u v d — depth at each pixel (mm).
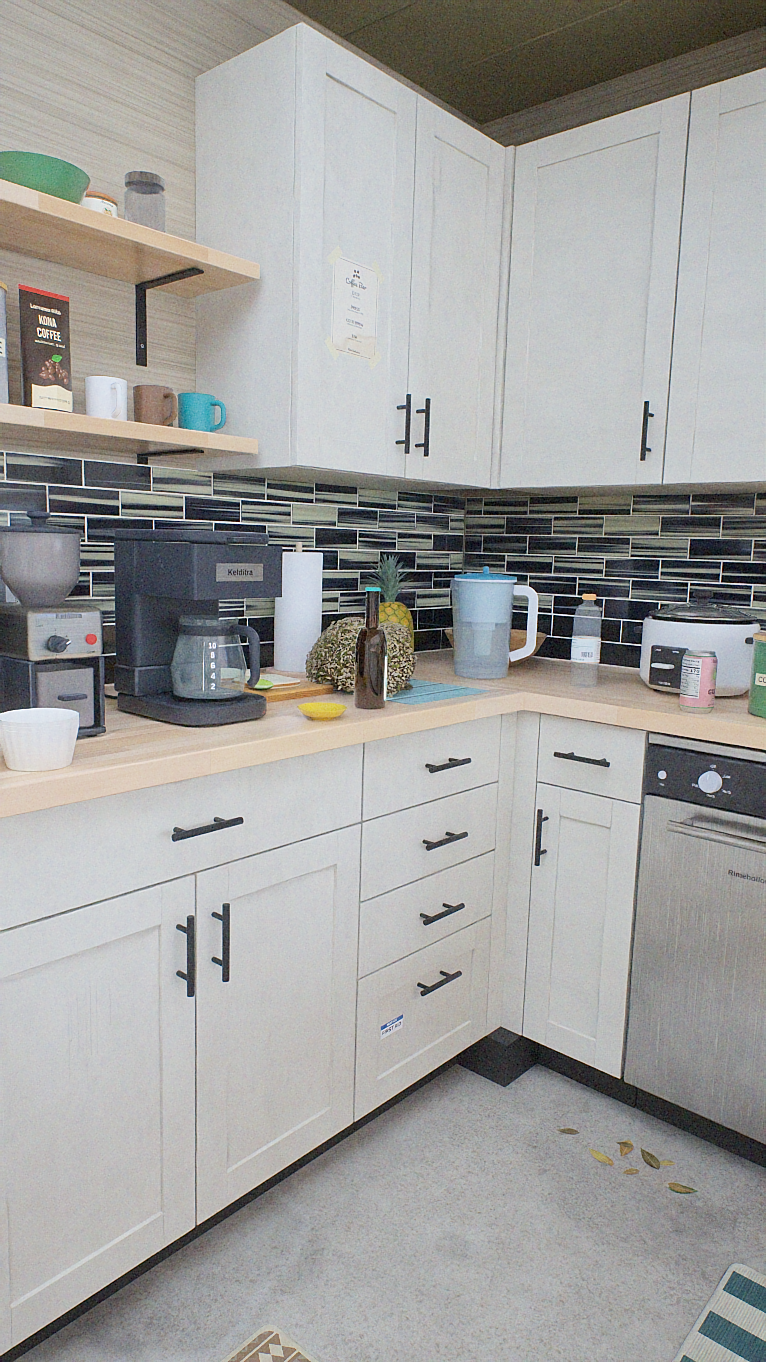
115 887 1297
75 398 1798
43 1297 1291
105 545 1877
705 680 1772
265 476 2126
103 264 1735
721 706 1886
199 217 1943
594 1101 2047
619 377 2076
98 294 1808
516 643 2347
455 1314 1466
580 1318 1466
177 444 1714
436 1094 2056
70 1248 1324
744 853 1722
